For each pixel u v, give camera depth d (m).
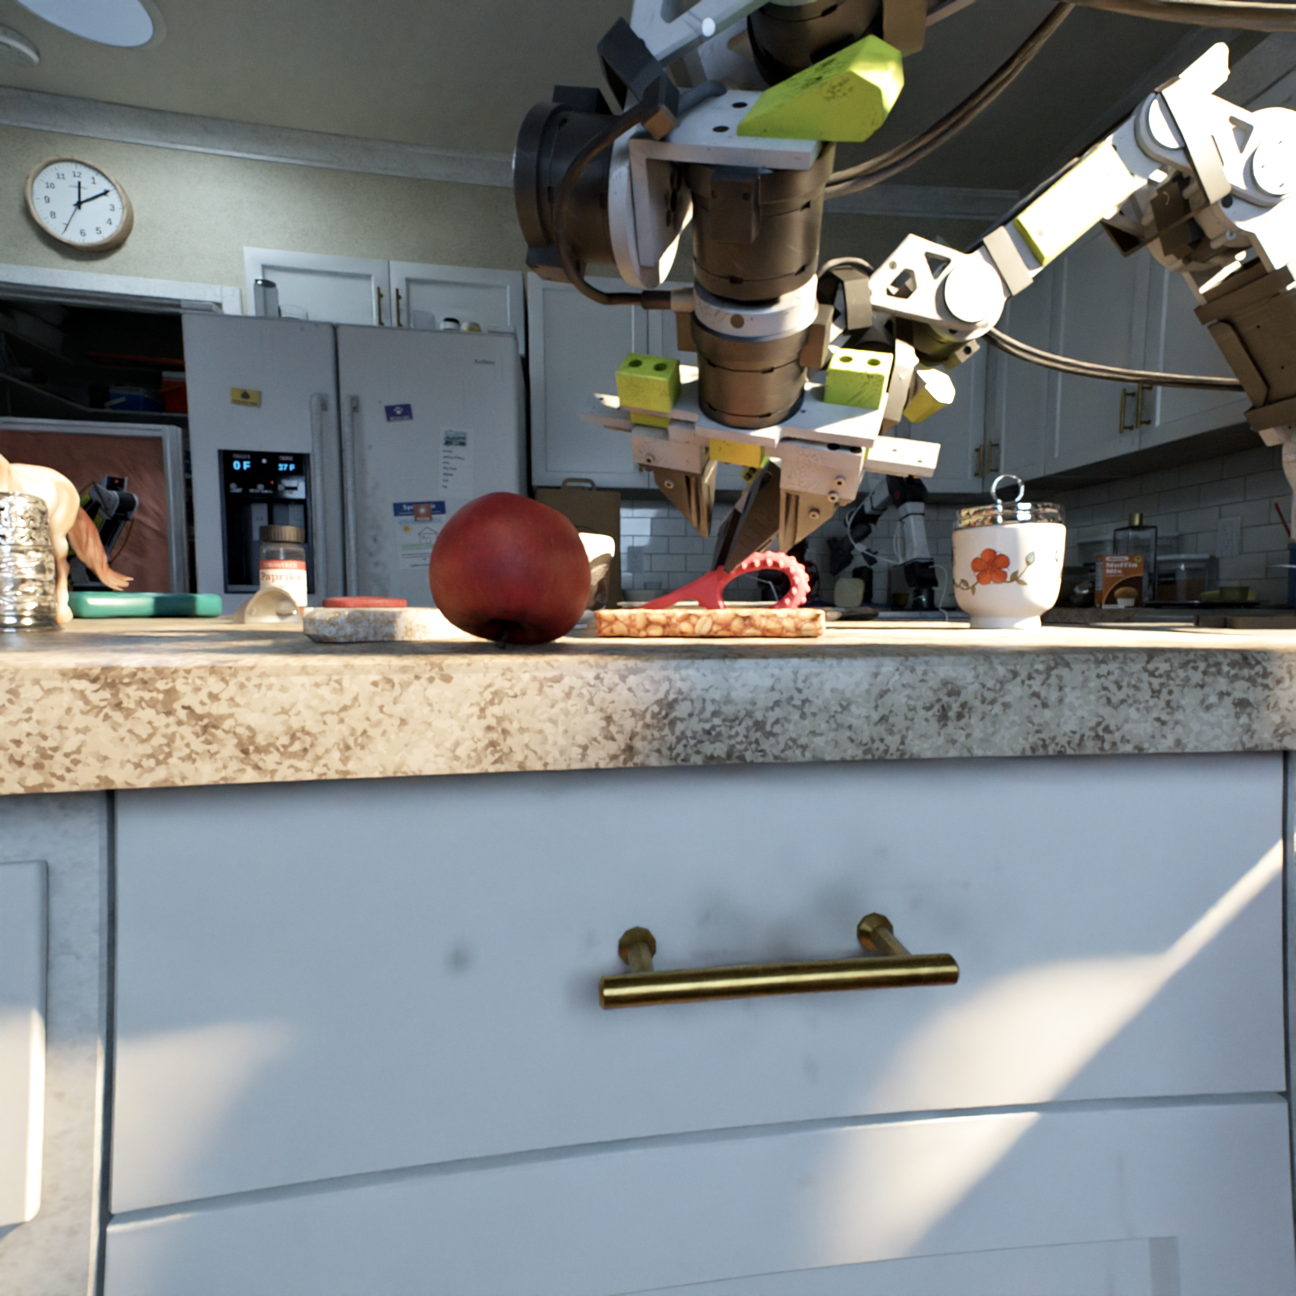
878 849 0.299
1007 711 0.272
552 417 2.755
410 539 2.251
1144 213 0.627
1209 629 0.626
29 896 0.252
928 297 0.537
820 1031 0.299
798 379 0.376
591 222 0.333
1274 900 0.324
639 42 0.302
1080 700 0.276
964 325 0.541
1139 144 0.556
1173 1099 0.326
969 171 3.082
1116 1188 0.319
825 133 0.286
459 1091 0.280
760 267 0.322
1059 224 0.548
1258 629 0.609
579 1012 0.285
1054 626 2.102
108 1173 0.269
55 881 0.258
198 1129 0.268
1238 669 0.284
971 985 0.307
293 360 2.187
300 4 2.284
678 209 0.351
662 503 3.138
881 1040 0.303
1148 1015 0.318
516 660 0.249
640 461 0.439
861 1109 0.303
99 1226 0.267
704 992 0.253
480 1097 0.281
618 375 0.393
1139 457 2.320
